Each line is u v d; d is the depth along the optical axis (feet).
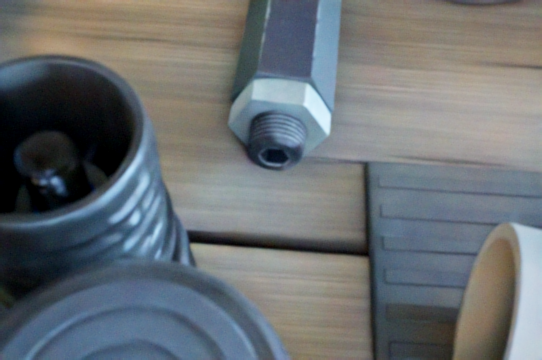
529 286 0.352
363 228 0.537
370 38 0.664
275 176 0.561
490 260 0.453
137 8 0.670
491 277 0.461
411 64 0.646
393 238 0.515
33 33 0.641
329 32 0.577
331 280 0.506
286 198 0.549
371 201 0.537
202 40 0.649
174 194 0.545
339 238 0.536
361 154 0.580
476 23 0.686
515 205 0.542
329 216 0.541
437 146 0.590
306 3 0.566
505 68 0.650
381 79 0.633
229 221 0.534
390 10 0.690
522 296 0.350
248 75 0.532
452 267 0.506
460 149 0.589
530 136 0.602
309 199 0.550
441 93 0.627
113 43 0.640
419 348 0.466
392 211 0.530
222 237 0.539
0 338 0.261
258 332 0.269
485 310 0.467
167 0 0.679
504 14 0.696
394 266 0.504
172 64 0.628
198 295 0.273
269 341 0.267
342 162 0.574
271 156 0.531
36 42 0.635
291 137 0.509
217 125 0.589
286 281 0.504
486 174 0.558
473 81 0.638
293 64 0.524
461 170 0.559
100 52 0.632
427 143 0.591
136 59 0.629
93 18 0.658
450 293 0.493
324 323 0.486
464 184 0.549
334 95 0.617
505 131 0.604
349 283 0.506
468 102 0.622
